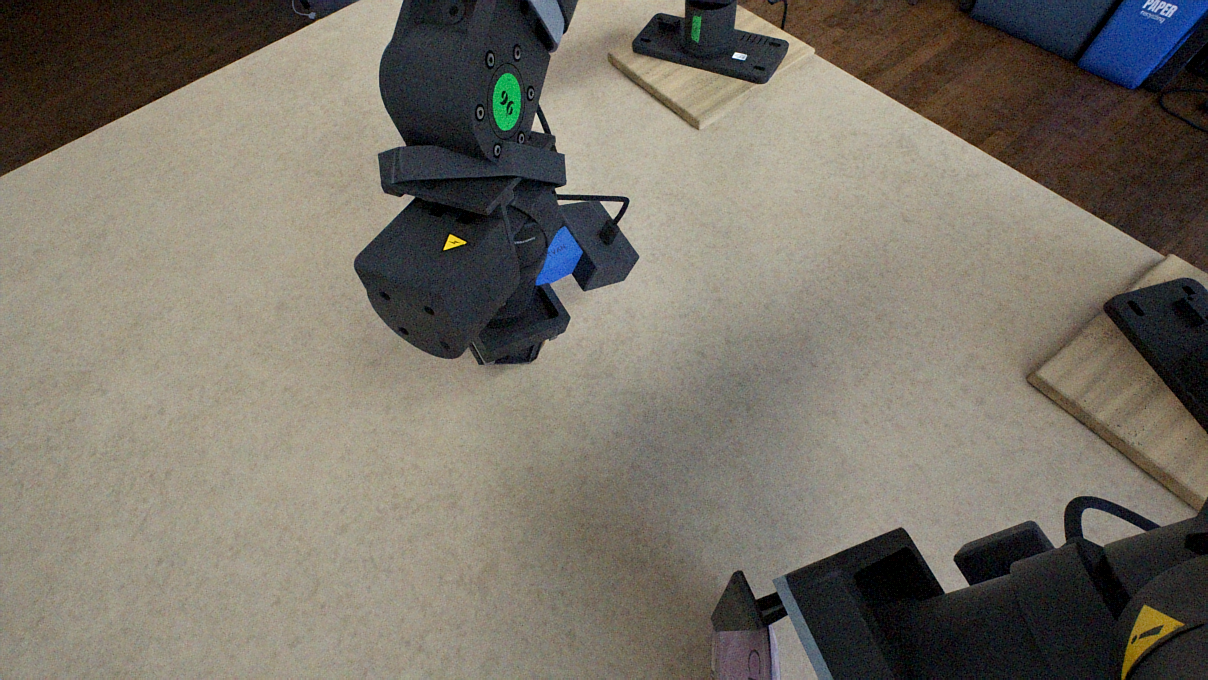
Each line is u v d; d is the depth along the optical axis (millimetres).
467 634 388
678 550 397
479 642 384
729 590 193
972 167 533
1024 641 127
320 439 477
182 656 405
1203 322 398
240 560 434
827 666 152
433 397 484
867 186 537
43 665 414
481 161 260
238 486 465
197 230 627
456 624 392
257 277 580
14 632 429
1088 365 410
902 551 197
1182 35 1374
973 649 135
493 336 380
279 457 474
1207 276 433
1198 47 1373
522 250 314
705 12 578
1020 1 1610
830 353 457
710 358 469
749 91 605
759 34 633
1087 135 1462
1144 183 1367
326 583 417
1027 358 434
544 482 434
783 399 443
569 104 653
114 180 691
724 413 443
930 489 396
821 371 450
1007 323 450
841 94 604
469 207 253
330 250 586
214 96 755
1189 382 384
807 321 474
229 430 493
